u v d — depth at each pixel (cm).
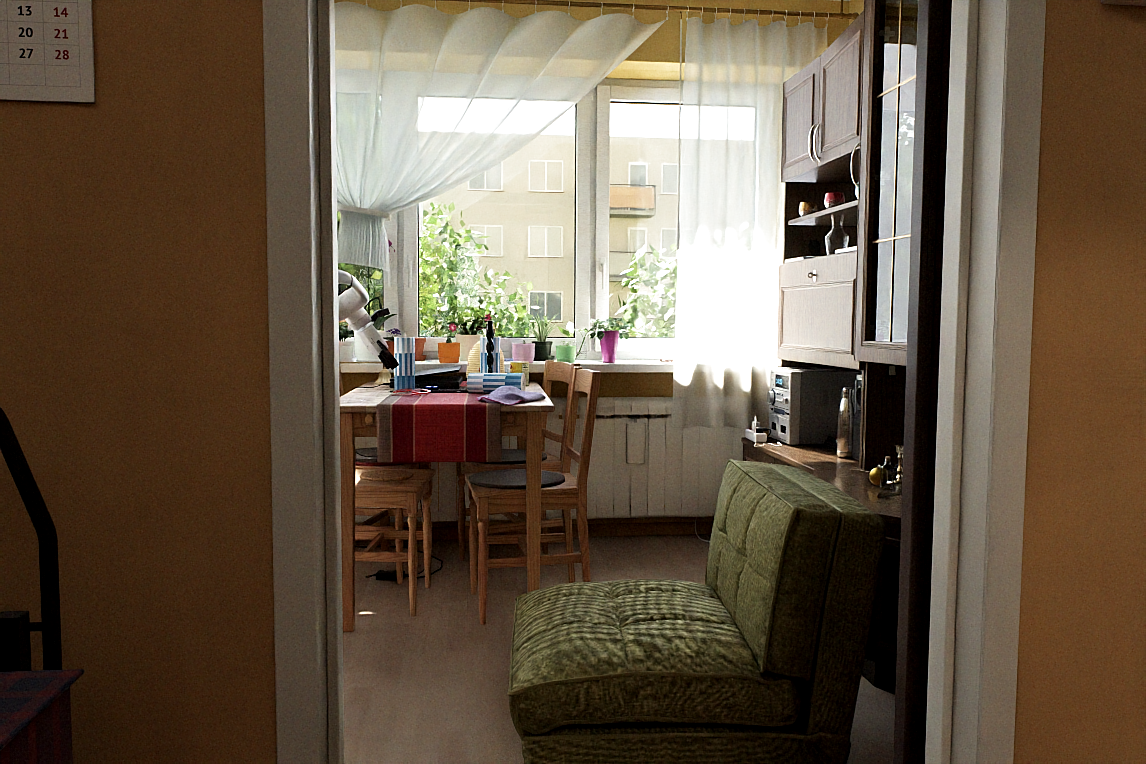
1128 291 119.9
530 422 301.8
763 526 215.9
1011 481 119.5
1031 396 119.5
